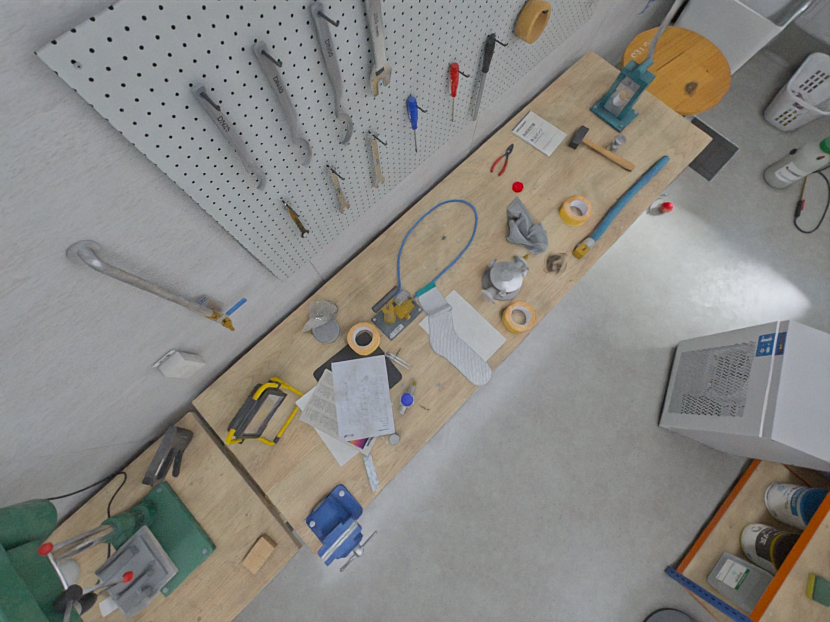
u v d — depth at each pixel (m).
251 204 0.873
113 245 0.711
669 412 2.152
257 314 1.357
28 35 0.431
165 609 1.270
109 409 1.101
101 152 0.577
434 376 1.422
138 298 0.860
